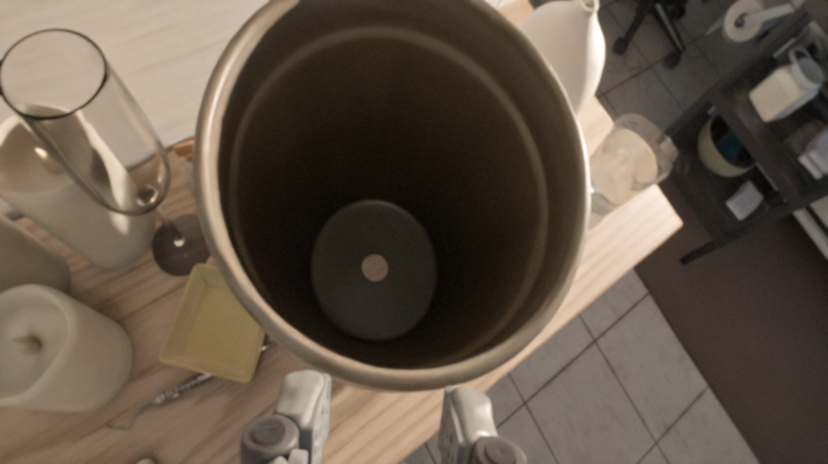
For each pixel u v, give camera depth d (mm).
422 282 442
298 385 109
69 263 396
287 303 291
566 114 281
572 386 1347
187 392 381
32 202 289
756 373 1476
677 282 1535
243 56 257
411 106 374
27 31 314
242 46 253
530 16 470
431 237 456
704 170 1462
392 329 422
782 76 1154
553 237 281
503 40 303
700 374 1443
